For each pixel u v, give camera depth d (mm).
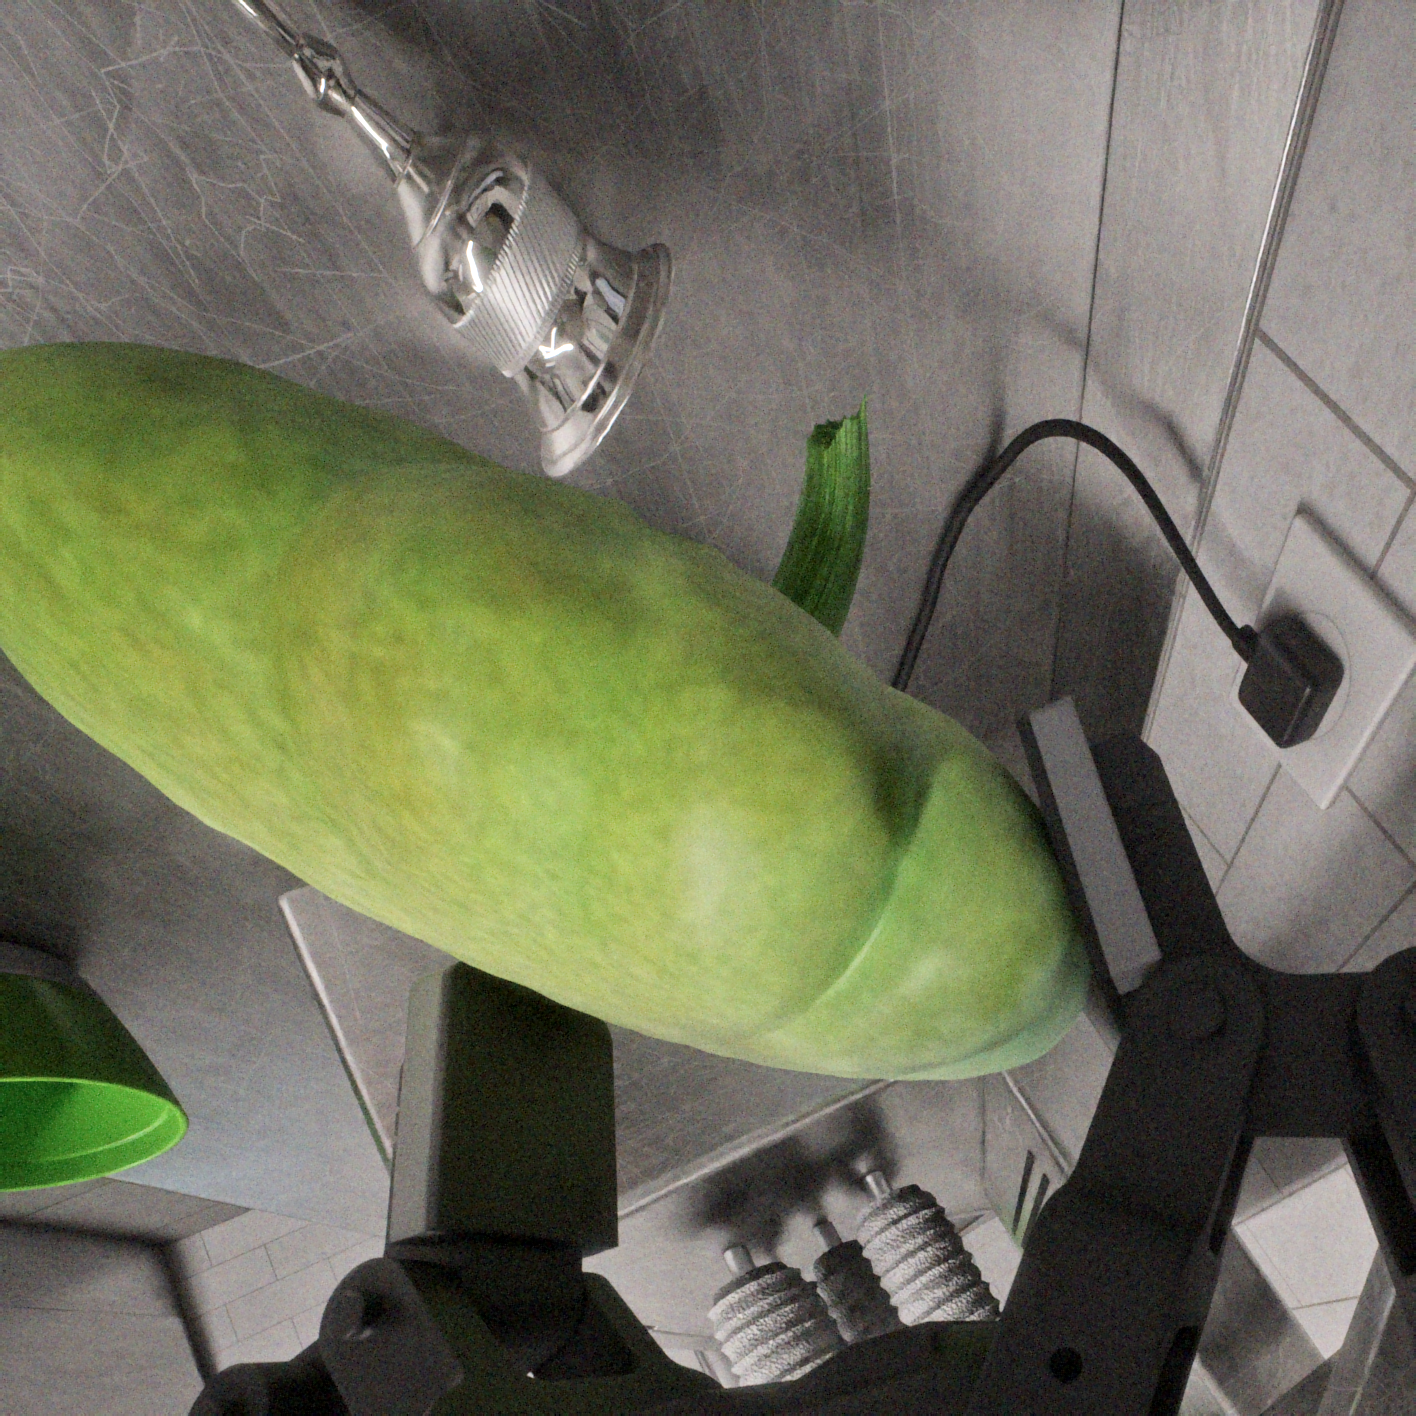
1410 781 303
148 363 51
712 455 283
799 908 59
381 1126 287
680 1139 306
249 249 192
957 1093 398
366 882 65
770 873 56
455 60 186
